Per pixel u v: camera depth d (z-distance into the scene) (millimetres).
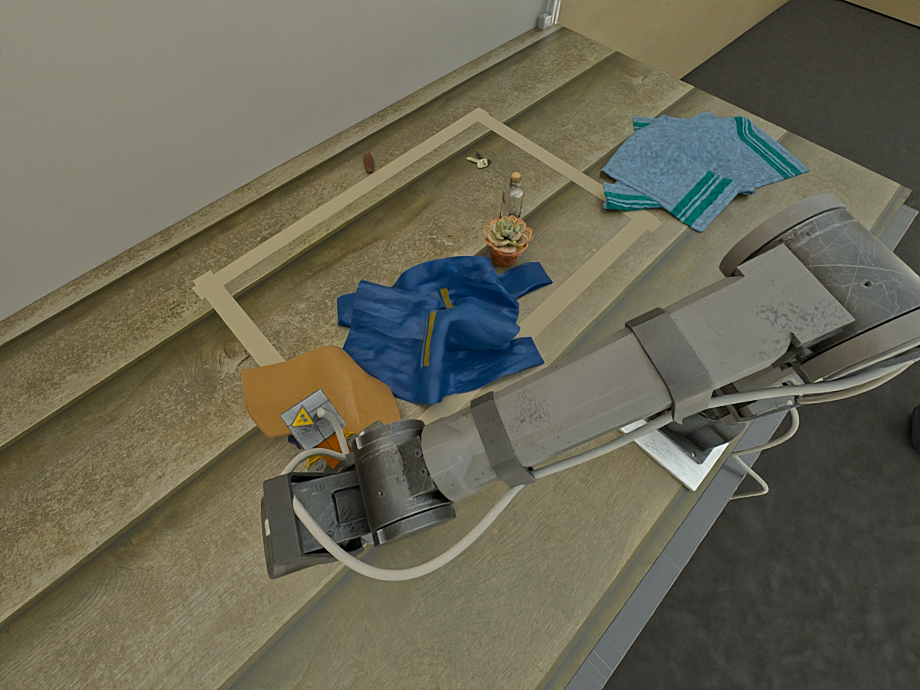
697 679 996
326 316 648
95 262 692
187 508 513
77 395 586
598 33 1388
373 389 544
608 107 908
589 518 505
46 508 513
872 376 214
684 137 822
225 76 648
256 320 646
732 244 716
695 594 1082
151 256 710
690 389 193
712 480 529
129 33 535
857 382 215
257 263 701
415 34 842
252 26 629
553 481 527
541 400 222
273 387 550
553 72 976
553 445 216
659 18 1613
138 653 442
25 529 501
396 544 493
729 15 2105
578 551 488
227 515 509
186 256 709
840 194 775
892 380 1373
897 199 768
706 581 1096
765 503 1189
